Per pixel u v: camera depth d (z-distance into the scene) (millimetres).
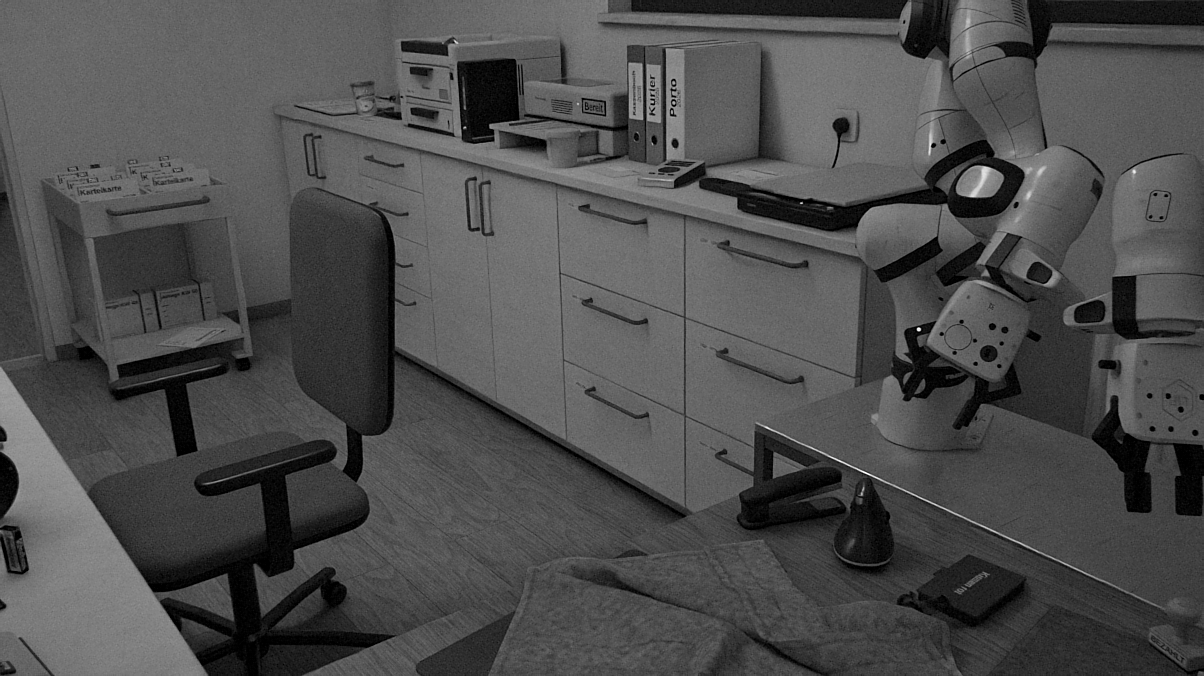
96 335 4040
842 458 1732
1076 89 2304
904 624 1141
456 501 3068
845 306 2223
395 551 2816
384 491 3140
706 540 1374
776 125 3020
